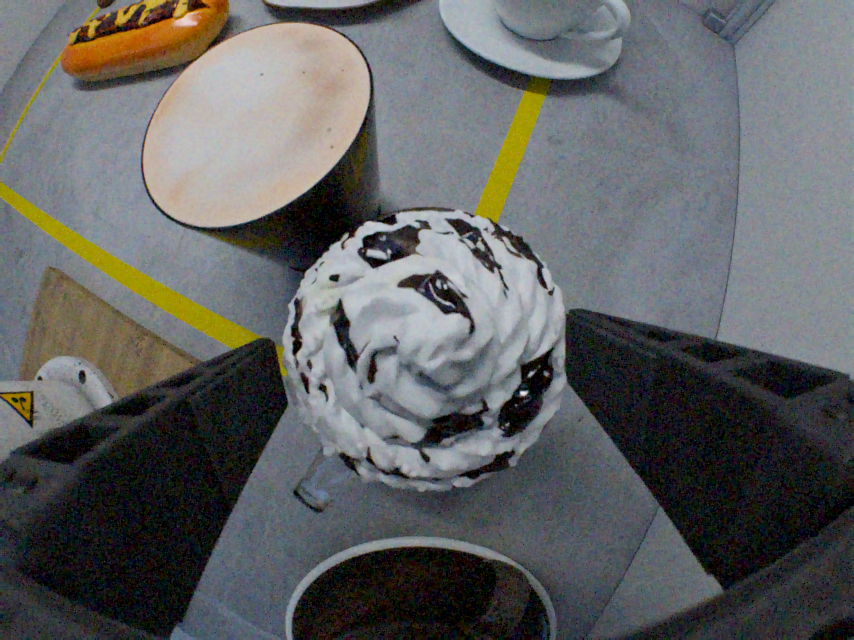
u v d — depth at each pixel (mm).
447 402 75
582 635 180
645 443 60
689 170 211
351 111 95
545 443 193
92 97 208
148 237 197
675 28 227
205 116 95
